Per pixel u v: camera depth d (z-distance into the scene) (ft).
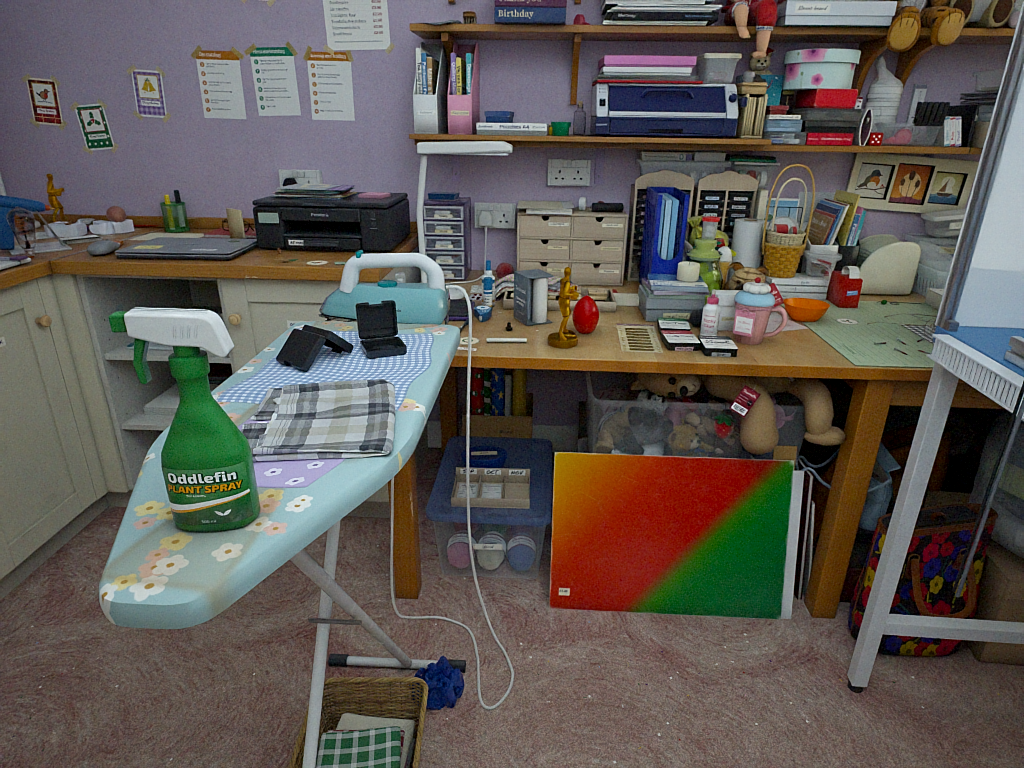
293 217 6.430
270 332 6.280
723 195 7.024
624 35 6.388
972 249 3.847
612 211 7.046
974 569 5.229
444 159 7.401
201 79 7.208
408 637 5.588
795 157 7.198
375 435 2.717
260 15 6.937
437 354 3.759
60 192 7.305
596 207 6.995
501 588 6.187
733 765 4.516
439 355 3.744
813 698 5.052
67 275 6.138
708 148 6.542
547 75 7.013
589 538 5.833
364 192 7.209
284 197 6.618
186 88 7.255
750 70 6.769
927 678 5.250
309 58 7.069
